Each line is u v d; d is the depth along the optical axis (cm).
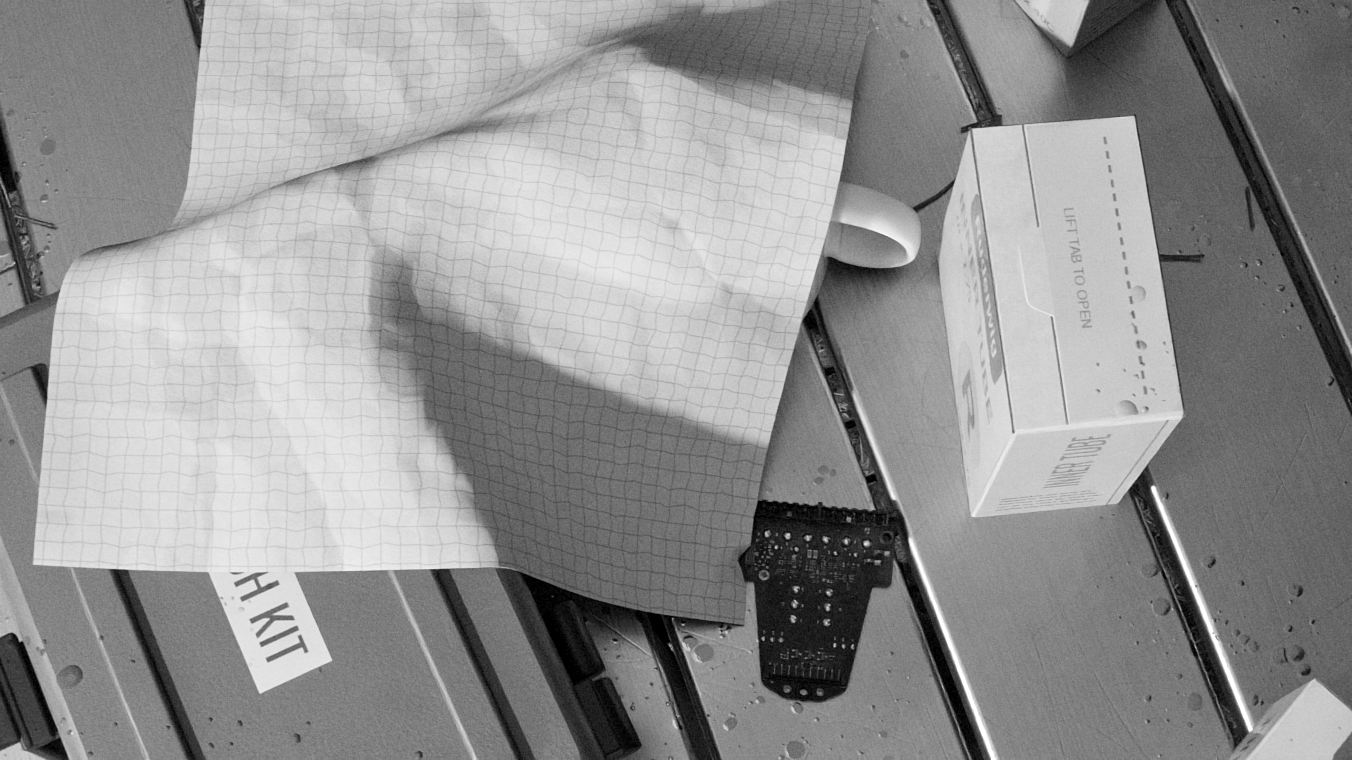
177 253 60.0
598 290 61.6
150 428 58.7
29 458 58.3
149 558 57.6
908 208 64.4
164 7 70.1
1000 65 69.4
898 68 69.3
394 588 57.6
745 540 64.5
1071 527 65.1
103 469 58.3
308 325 59.2
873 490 141.6
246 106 69.0
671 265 61.3
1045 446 57.8
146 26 69.9
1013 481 61.2
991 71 69.3
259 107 69.0
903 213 64.2
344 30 69.7
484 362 60.8
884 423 66.1
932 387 66.4
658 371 62.7
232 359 59.2
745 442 64.3
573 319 61.8
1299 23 69.8
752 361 63.4
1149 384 56.4
